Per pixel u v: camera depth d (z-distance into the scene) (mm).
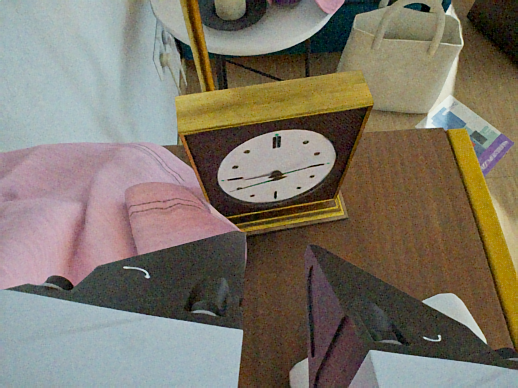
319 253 118
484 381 61
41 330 52
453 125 1244
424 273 233
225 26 660
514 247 1066
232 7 654
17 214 202
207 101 148
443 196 256
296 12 698
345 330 78
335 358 80
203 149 156
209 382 51
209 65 528
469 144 276
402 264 235
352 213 250
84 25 541
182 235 214
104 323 56
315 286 106
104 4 623
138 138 771
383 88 1166
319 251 120
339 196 252
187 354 54
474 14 1419
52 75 444
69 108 484
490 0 1340
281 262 236
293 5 702
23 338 51
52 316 55
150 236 206
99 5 601
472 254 238
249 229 242
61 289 64
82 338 53
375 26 1084
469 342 75
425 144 274
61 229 200
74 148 269
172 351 54
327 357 86
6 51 364
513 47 1331
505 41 1349
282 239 243
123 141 682
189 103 147
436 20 952
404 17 1052
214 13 686
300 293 228
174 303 67
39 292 61
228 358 55
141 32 840
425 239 242
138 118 781
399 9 1030
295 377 158
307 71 985
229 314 67
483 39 1429
